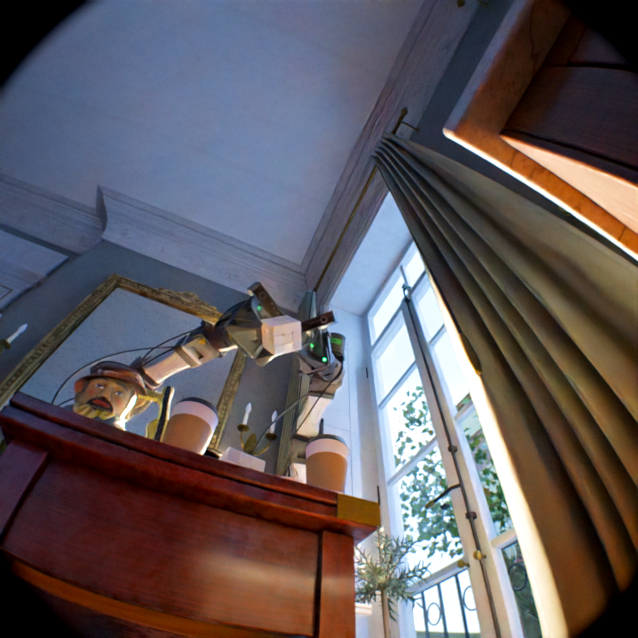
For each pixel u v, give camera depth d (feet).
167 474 1.125
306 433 3.352
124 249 9.742
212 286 10.176
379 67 8.145
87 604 1.050
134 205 10.288
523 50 0.570
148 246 10.120
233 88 8.500
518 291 2.183
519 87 0.608
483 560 3.094
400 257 8.958
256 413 7.382
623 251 1.981
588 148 0.411
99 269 8.664
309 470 1.571
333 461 1.569
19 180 9.791
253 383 7.988
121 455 1.101
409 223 4.237
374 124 8.889
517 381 2.047
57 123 8.892
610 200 0.537
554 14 0.522
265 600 1.044
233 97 8.626
